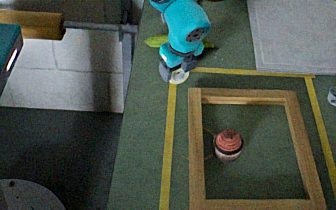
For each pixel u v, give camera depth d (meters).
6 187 1.785
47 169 1.925
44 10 1.889
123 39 1.938
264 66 1.270
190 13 1.021
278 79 1.255
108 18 1.917
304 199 0.931
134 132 1.064
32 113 2.164
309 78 1.268
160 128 1.080
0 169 1.902
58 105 2.185
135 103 1.138
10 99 2.159
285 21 1.454
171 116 1.113
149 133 1.065
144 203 0.919
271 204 0.915
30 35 1.695
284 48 1.342
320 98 1.208
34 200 1.752
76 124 2.135
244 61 1.304
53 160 1.964
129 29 1.733
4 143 2.010
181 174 0.983
